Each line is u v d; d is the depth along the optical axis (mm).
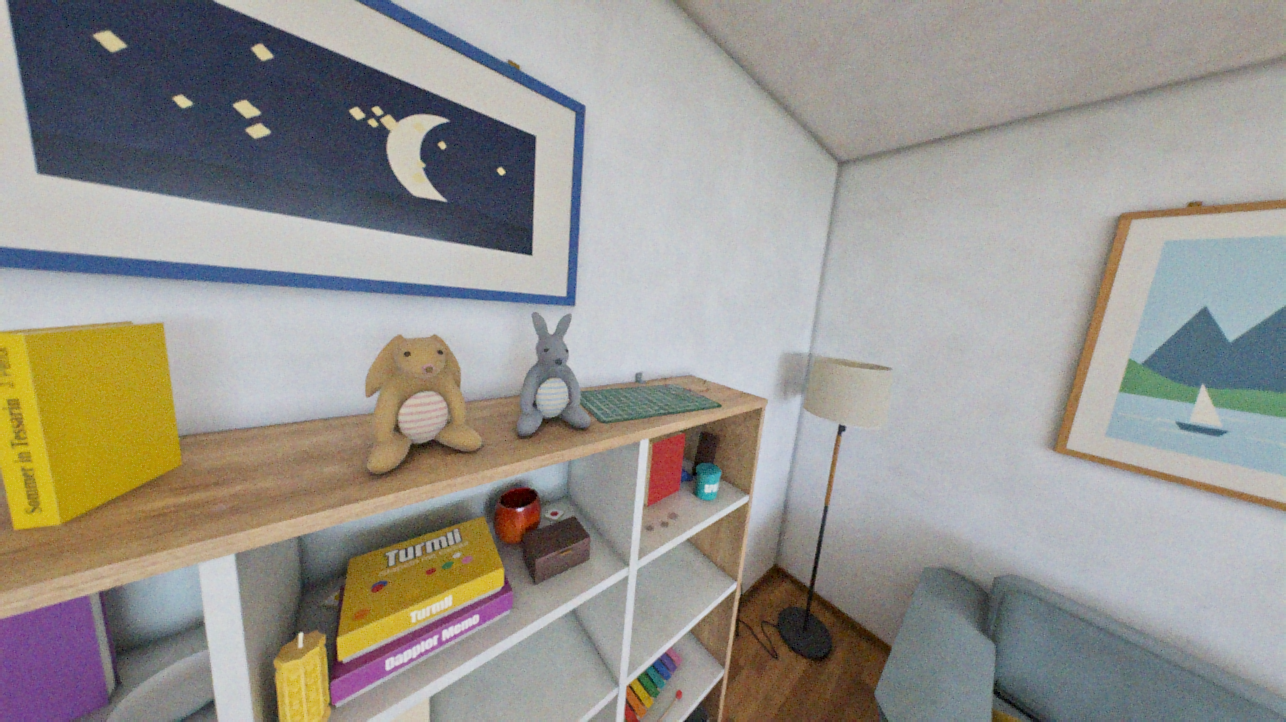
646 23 888
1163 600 1097
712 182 1163
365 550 658
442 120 618
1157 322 1079
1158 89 1077
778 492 2011
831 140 1581
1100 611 1194
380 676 471
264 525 336
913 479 1600
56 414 308
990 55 1012
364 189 564
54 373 306
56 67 378
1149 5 820
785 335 1727
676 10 944
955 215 1458
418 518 712
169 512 341
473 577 556
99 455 340
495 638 551
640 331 1057
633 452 701
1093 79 1066
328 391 591
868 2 881
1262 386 954
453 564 578
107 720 395
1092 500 1200
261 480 406
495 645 540
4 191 371
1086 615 1061
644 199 981
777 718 1376
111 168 410
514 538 733
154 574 294
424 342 487
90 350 330
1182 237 1041
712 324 1300
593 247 895
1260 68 953
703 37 1027
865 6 893
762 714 1384
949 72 1094
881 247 1672
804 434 2002
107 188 411
